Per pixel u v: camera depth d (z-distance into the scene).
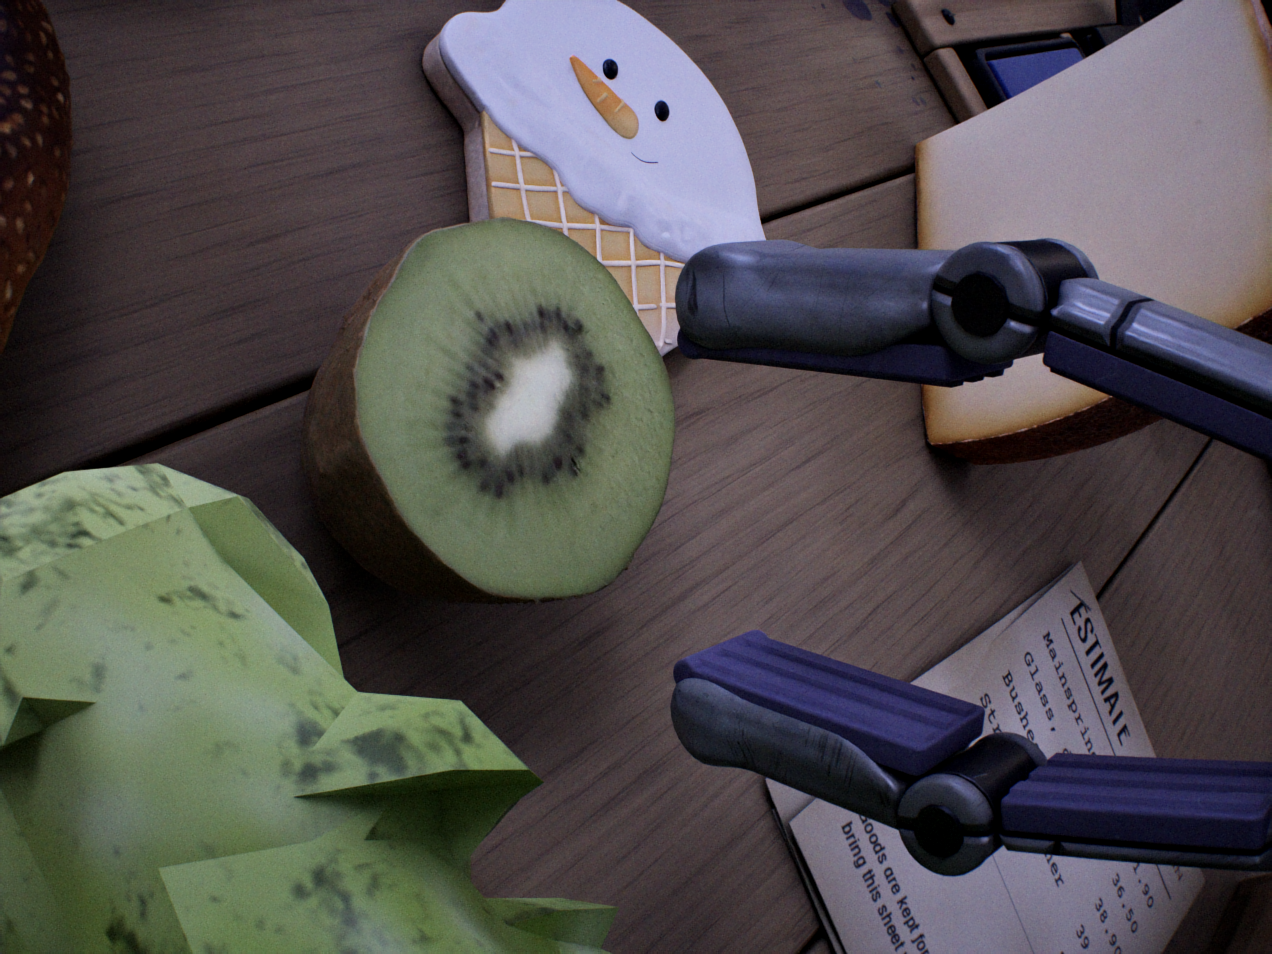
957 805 0.135
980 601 0.309
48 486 0.116
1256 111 0.266
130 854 0.103
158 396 0.185
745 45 0.325
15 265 0.149
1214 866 0.115
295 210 0.213
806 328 0.139
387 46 0.240
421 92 0.242
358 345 0.166
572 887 0.204
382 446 0.163
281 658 0.121
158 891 0.102
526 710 0.210
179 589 0.119
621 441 0.193
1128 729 0.337
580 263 0.198
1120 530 0.375
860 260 0.135
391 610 0.200
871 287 0.133
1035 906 0.282
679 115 0.277
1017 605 0.321
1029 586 0.328
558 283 0.193
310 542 0.194
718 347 0.148
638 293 0.249
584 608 0.226
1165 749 0.353
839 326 0.136
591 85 0.258
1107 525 0.370
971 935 0.263
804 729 0.148
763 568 0.260
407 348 0.170
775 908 0.231
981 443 0.304
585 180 0.248
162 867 0.103
